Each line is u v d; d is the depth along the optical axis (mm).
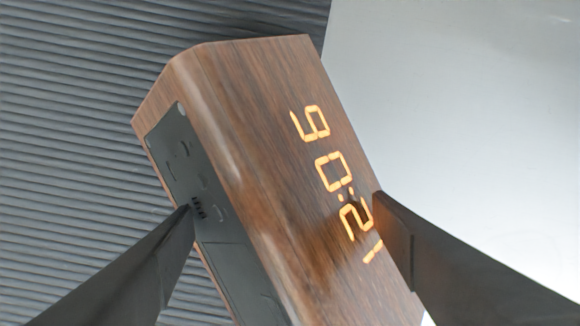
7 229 194
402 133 199
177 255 135
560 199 203
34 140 191
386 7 194
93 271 196
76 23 188
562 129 200
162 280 118
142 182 194
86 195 194
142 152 193
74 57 189
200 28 189
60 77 189
